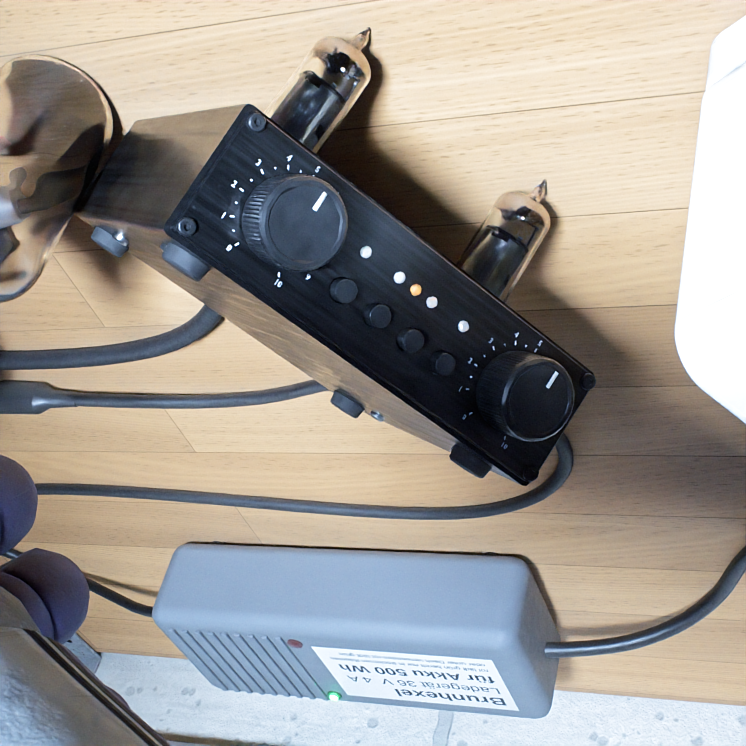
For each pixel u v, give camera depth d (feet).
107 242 1.217
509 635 1.691
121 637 2.417
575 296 1.325
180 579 1.929
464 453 1.088
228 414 1.678
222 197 0.927
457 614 1.728
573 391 1.020
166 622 1.903
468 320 1.026
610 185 1.189
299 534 1.903
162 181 1.010
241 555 1.919
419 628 1.737
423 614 1.746
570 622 1.922
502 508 1.672
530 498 1.635
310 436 1.673
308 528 1.881
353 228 0.973
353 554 1.854
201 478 1.836
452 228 1.287
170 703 2.404
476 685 1.802
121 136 1.295
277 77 1.180
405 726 2.211
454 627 1.718
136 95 1.243
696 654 1.907
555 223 1.246
